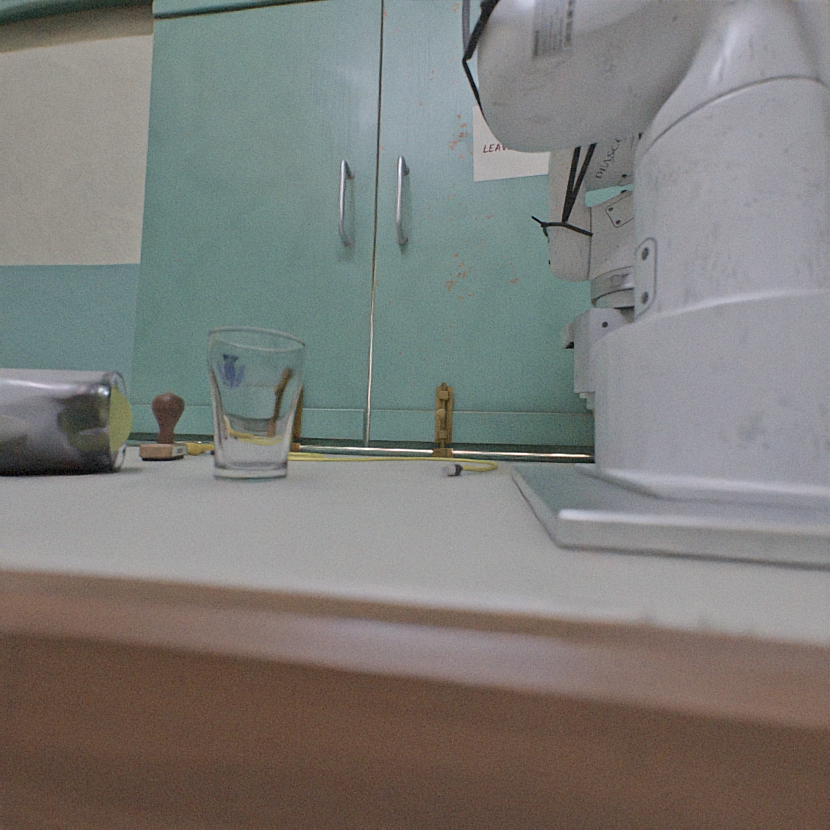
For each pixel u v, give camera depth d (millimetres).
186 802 57
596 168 380
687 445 151
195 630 61
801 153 159
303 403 637
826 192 160
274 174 678
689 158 177
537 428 572
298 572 82
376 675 54
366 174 652
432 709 53
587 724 50
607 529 103
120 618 63
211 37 717
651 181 195
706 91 174
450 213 626
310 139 673
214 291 678
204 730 57
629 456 173
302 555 94
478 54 237
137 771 58
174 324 684
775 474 134
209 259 684
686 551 99
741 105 166
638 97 206
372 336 629
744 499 130
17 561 87
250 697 57
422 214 632
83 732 60
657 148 192
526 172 612
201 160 702
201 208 694
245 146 691
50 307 767
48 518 125
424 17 658
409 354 617
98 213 768
